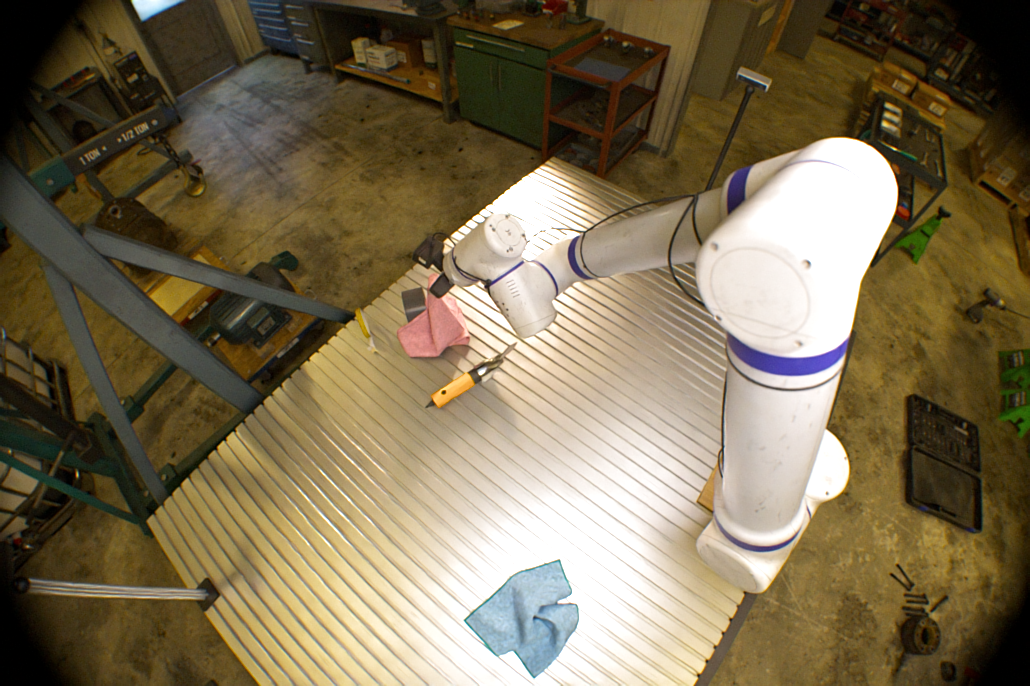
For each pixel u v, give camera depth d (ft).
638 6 7.421
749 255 0.992
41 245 1.879
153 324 2.897
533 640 2.583
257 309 5.897
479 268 2.635
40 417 3.785
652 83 8.657
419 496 3.129
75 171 3.048
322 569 2.829
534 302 2.673
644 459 3.276
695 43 7.339
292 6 10.277
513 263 2.614
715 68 11.057
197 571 2.751
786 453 1.447
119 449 5.547
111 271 2.396
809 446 1.426
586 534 2.993
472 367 3.695
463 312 3.992
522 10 8.305
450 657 2.586
